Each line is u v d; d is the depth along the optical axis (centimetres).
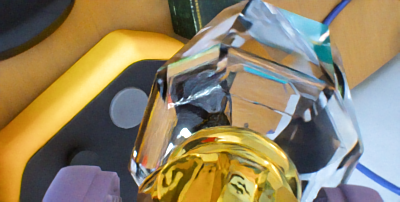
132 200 39.1
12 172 34.1
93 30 38.3
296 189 13.7
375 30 53.5
